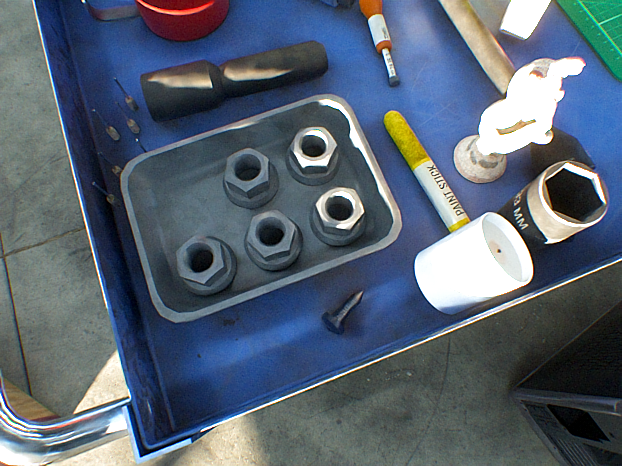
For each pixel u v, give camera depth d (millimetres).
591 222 278
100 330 1154
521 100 287
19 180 1274
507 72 383
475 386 1114
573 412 950
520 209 311
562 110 403
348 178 379
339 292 356
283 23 430
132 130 391
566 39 425
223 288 348
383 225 351
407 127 380
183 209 372
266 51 384
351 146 372
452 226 358
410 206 376
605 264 305
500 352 1138
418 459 1067
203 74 367
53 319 1162
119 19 408
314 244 363
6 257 1211
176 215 370
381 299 354
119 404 291
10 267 1202
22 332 1153
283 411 1099
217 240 355
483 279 291
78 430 267
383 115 401
